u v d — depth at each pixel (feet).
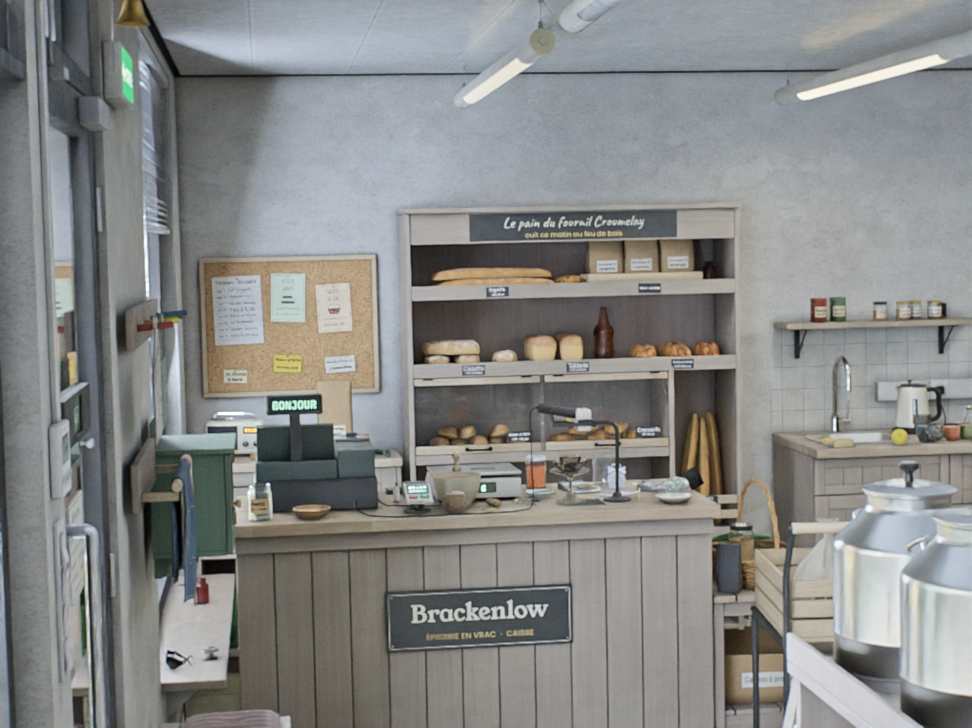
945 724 7.760
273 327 24.486
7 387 8.894
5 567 8.826
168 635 19.589
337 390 23.590
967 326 25.890
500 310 24.850
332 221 24.533
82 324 12.309
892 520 8.724
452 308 24.756
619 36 20.534
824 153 25.415
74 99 11.606
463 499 18.248
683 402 25.304
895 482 8.906
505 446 23.833
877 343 25.723
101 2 13.133
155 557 15.786
